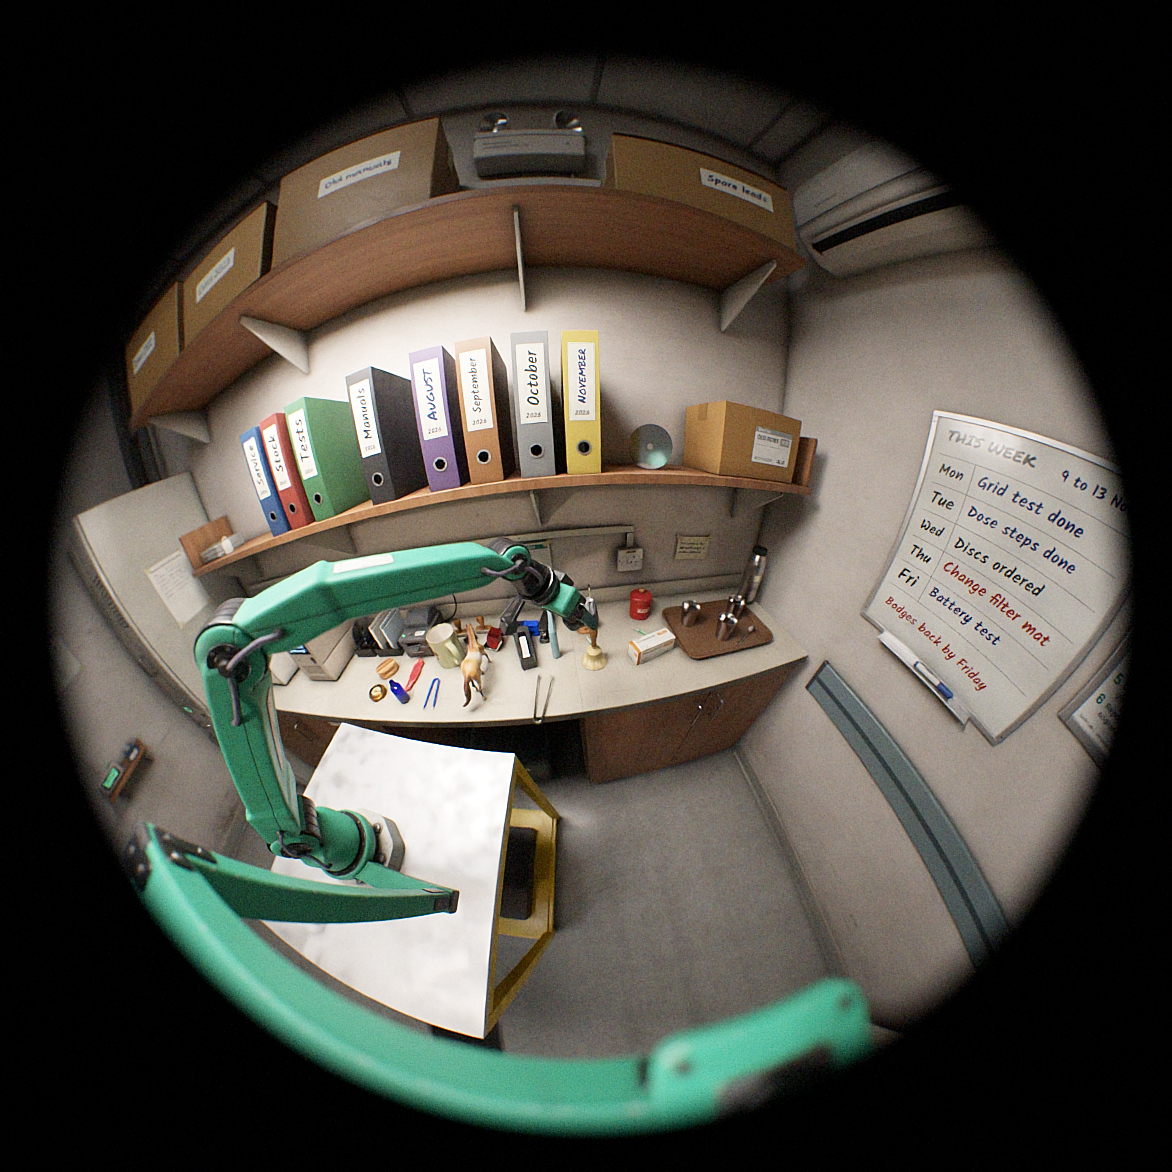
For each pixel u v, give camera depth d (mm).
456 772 462
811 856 553
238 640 100
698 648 813
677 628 904
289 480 373
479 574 286
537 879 676
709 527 956
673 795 1084
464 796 418
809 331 446
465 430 441
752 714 966
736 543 1017
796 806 723
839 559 625
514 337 351
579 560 954
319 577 157
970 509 198
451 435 440
